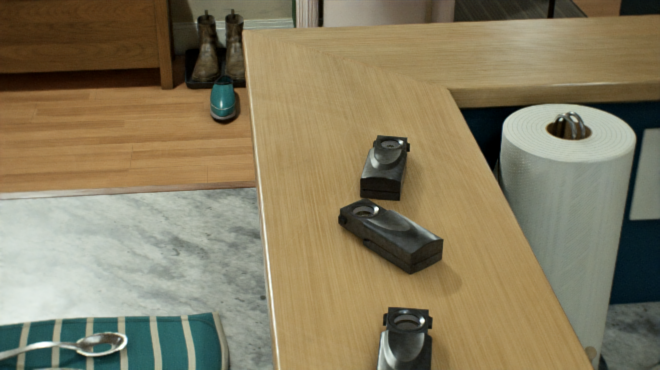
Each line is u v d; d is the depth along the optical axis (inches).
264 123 37.56
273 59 42.93
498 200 32.71
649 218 45.91
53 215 45.56
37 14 150.26
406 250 28.81
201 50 161.91
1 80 160.60
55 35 152.09
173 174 134.11
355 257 29.79
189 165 136.31
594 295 39.67
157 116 149.47
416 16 130.91
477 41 44.80
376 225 29.84
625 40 44.94
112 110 151.19
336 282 28.68
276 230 31.07
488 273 29.10
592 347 38.50
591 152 36.92
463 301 27.91
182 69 164.81
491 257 29.82
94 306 39.62
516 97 40.86
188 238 43.93
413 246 28.87
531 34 45.56
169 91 157.25
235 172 134.65
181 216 45.52
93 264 42.16
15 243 43.54
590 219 37.65
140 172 134.55
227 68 161.05
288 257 29.78
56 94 156.08
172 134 144.35
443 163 34.89
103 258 42.55
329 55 43.39
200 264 42.19
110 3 150.62
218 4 167.28
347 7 129.01
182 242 43.65
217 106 146.82
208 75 158.45
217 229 44.58
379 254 29.85
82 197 46.97
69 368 34.95
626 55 43.43
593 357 38.41
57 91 157.05
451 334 26.64
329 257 29.78
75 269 41.84
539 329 26.84
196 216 45.53
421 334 25.37
